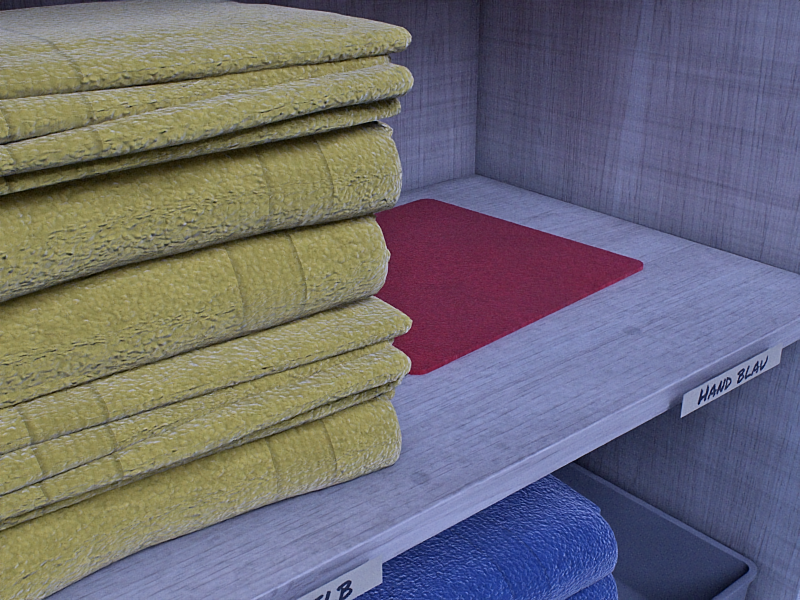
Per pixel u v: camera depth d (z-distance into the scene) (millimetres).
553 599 669
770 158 746
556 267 755
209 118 367
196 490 441
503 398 575
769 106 736
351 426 482
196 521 446
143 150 358
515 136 945
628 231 840
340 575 449
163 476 434
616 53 830
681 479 896
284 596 429
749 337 650
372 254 462
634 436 927
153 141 355
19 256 352
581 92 869
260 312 437
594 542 691
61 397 397
